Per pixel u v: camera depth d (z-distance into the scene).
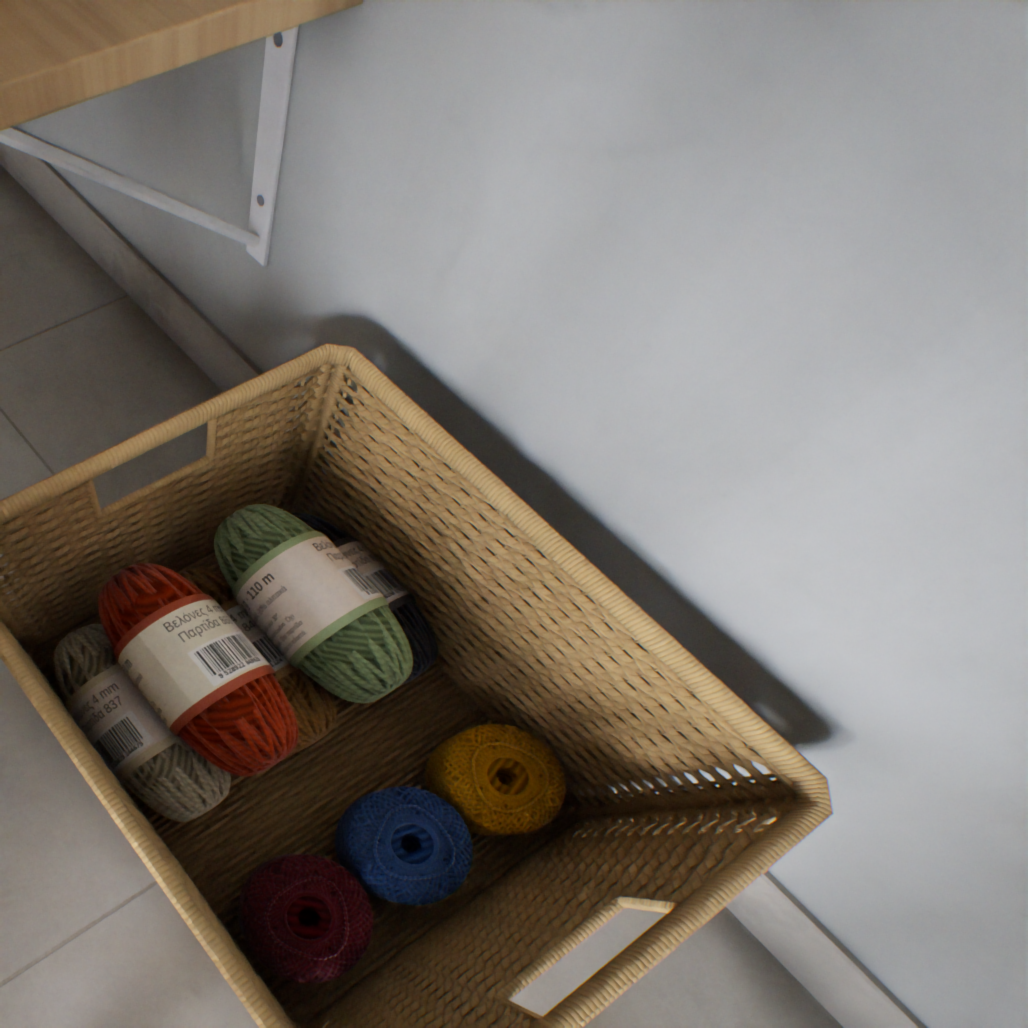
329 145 0.413
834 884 0.436
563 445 0.404
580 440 0.392
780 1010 0.508
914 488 0.273
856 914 0.436
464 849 0.485
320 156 0.424
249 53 0.421
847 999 0.482
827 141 0.234
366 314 0.476
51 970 0.508
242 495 0.571
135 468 0.680
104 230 0.721
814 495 0.306
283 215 0.485
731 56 0.241
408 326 0.450
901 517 0.283
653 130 0.273
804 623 0.346
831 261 0.252
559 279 0.344
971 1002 0.403
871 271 0.244
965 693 0.303
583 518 0.425
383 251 0.429
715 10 0.237
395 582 0.547
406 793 0.500
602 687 0.434
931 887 0.378
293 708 0.504
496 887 0.523
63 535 0.461
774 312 0.276
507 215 0.346
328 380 0.477
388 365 0.490
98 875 0.534
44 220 0.813
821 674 0.356
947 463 0.260
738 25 0.234
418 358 0.460
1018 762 0.302
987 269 0.221
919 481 0.270
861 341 0.259
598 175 0.300
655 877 0.375
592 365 0.357
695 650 0.415
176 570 0.628
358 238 0.439
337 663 0.461
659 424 0.346
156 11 0.303
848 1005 0.485
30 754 0.569
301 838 0.544
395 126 0.368
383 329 0.471
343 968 0.457
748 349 0.292
